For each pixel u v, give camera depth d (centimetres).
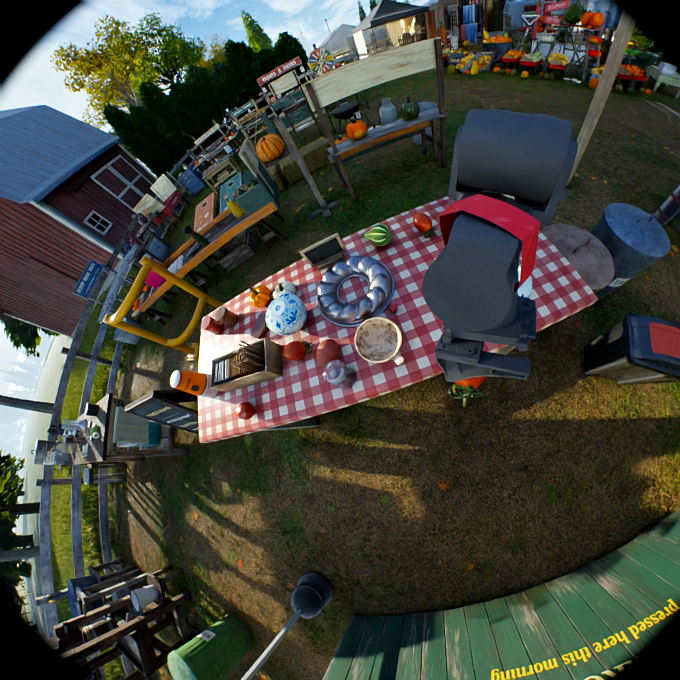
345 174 187.8
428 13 407.3
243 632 87.9
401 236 65.5
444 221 12.9
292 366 61.8
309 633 84.2
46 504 119.7
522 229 7.9
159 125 591.3
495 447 101.1
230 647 72.2
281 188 289.9
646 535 42.7
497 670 29.3
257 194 170.1
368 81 115.1
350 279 65.9
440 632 57.1
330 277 64.0
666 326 47.9
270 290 77.5
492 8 268.5
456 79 319.1
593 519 63.7
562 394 96.3
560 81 207.4
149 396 97.4
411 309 55.4
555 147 7.0
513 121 7.7
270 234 218.4
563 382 97.8
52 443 135.3
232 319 75.7
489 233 8.7
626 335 61.3
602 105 65.2
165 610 90.6
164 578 110.5
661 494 48.7
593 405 86.0
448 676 33.9
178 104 547.2
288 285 68.7
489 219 8.8
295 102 295.4
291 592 101.1
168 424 131.0
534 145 7.6
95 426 114.9
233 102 629.6
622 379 77.9
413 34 489.7
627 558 40.8
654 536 38.9
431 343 50.4
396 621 72.1
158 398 98.9
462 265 10.4
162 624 96.3
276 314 57.9
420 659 45.3
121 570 129.8
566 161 7.4
